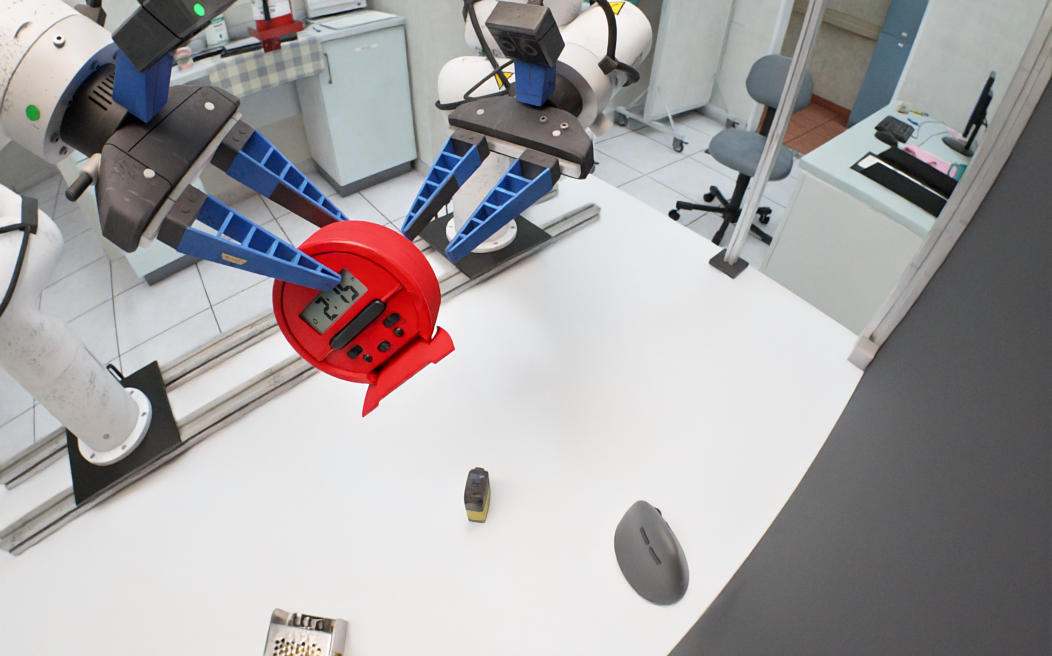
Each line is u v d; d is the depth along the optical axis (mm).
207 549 449
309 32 1698
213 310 1701
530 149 329
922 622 108
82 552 409
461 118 351
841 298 1306
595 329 731
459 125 358
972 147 1630
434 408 617
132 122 177
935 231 535
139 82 160
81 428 427
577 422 613
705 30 2647
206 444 546
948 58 1877
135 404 514
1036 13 1387
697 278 830
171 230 188
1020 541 89
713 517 521
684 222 2261
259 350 666
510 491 540
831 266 1289
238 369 637
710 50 2816
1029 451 113
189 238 194
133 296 1733
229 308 1714
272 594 426
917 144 1494
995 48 1646
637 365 684
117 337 1562
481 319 735
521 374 664
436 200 326
